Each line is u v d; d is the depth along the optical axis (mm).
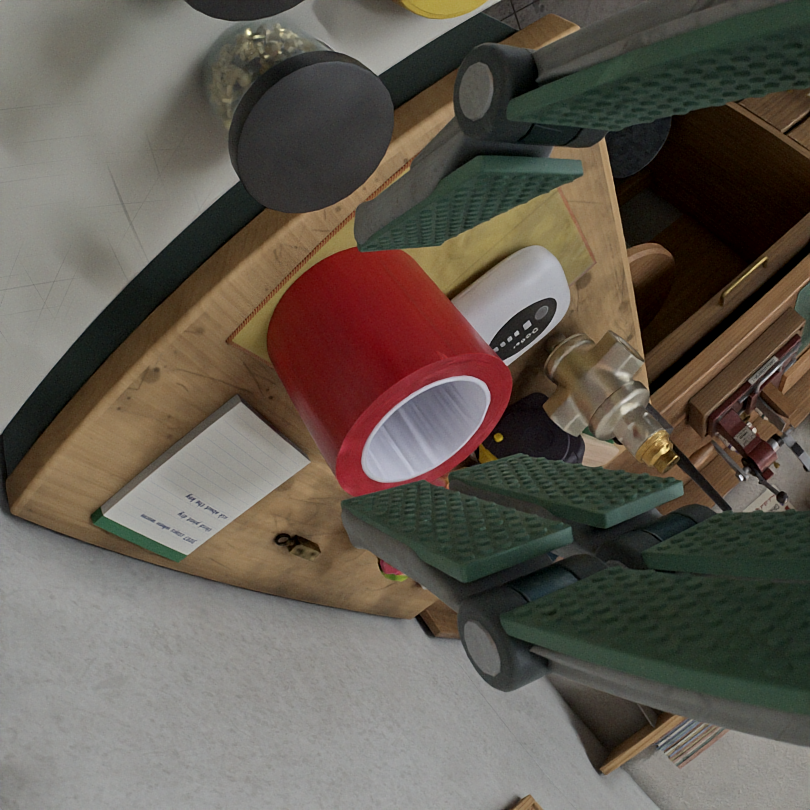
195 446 366
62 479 310
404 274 351
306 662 559
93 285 272
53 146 208
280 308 343
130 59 209
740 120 1286
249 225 325
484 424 380
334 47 276
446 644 998
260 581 549
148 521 379
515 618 98
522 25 1365
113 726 265
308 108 202
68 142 213
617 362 524
